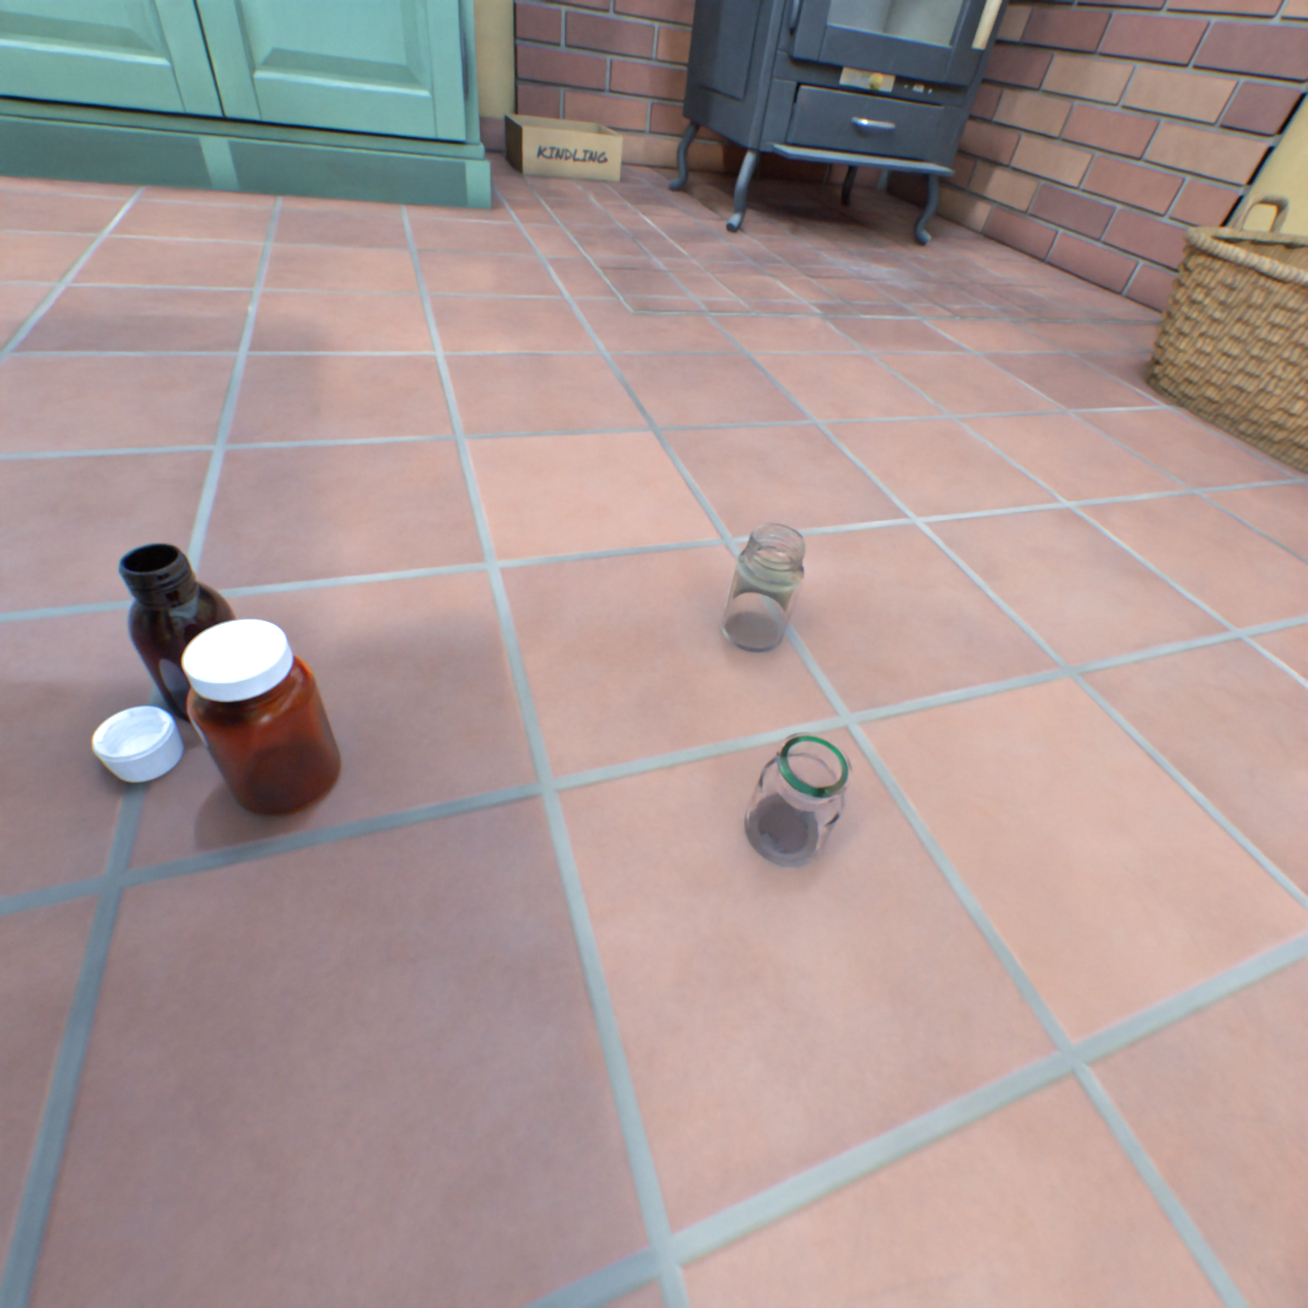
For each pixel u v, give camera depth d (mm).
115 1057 257
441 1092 262
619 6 1589
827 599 527
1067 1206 262
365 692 400
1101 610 567
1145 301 1396
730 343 921
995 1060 298
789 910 336
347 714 387
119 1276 216
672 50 1680
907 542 605
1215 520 721
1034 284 1411
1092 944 344
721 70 1335
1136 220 1389
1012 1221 257
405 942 301
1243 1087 303
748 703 435
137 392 617
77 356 651
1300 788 445
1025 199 1620
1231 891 379
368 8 1039
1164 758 449
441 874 326
